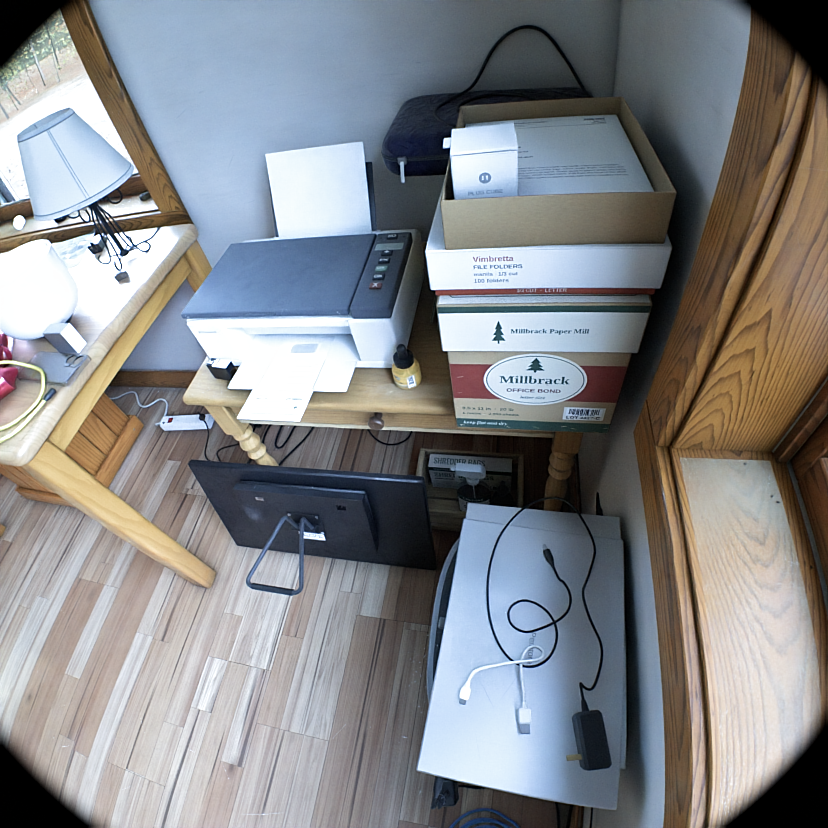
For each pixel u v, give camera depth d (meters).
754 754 0.317
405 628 1.158
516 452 1.435
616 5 0.706
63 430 0.852
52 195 0.860
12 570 1.438
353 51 0.847
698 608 0.404
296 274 0.854
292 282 0.839
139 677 1.163
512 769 0.521
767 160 0.268
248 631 1.210
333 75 0.890
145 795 0.967
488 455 1.304
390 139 0.744
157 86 0.945
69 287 0.912
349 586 1.250
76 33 0.831
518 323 0.551
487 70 0.839
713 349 0.399
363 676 1.099
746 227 0.307
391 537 1.173
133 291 0.996
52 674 1.189
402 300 0.834
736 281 0.341
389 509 1.099
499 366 0.622
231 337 0.874
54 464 0.813
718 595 0.407
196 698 1.113
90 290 1.042
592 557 0.673
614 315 0.516
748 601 0.398
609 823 0.592
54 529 1.524
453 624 0.646
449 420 0.859
